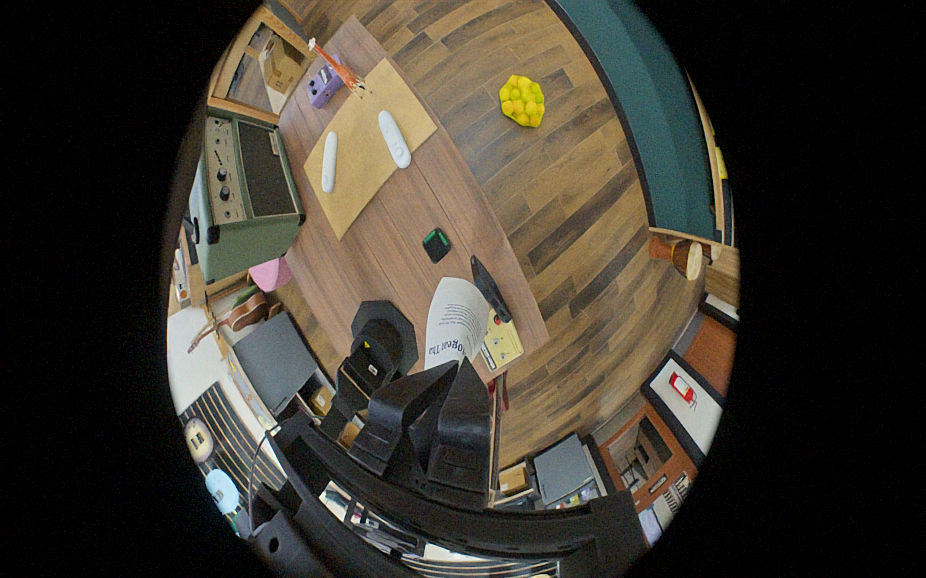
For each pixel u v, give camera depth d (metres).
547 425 1.513
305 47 0.489
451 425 0.053
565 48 0.653
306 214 0.382
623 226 0.951
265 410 0.773
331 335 0.474
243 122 0.175
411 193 0.354
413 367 0.468
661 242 0.816
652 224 0.852
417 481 0.063
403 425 0.059
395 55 0.799
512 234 1.077
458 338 0.133
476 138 0.944
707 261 0.761
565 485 1.112
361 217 0.375
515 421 1.506
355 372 0.315
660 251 0.824
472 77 0.829
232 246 0.178
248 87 0.736
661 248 0.811
